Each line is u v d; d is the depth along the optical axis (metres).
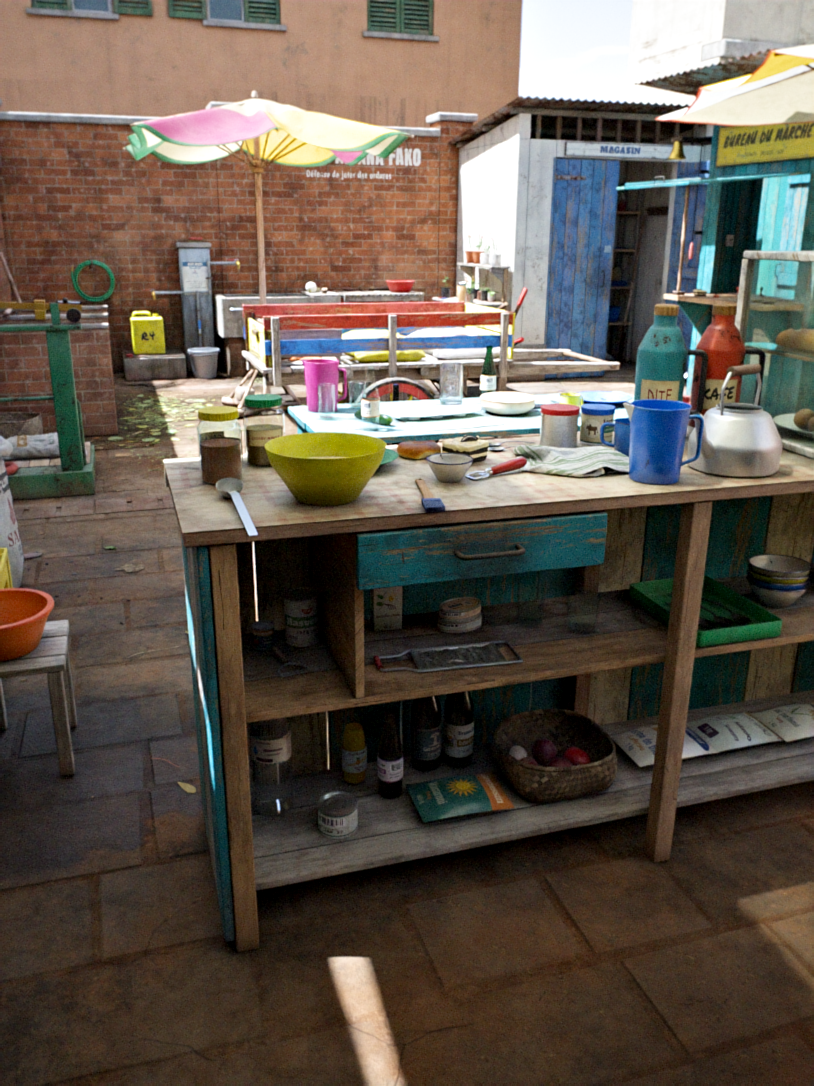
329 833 1.963
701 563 1.854
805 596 2.281
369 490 1.753
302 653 1.953
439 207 9.499
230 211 8.902
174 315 9.050
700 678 2.554
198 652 1.761
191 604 1.841
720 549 2.436
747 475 1.855
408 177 9.313
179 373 8.657
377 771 2.107
